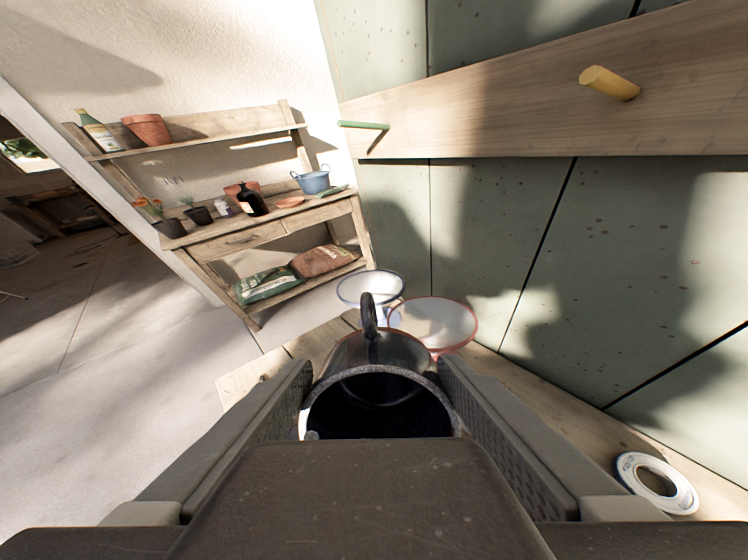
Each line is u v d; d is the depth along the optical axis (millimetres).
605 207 174
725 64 101
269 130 1343
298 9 1297
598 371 264
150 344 1668
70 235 4983
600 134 139
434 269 368
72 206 5092
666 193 148
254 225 1255
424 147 229
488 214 245
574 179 177
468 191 246
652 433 259
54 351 1759
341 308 1697
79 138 1070
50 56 971
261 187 1595
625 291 197
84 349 1728
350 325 483
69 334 1917
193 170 1405
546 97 146
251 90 1363
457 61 185
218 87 1283
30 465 1081
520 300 283
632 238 173
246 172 1558
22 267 3600
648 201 156
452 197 264
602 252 192
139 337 1753
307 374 134
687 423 224
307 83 1490
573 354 274
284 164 1658
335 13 233
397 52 213
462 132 195
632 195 160
